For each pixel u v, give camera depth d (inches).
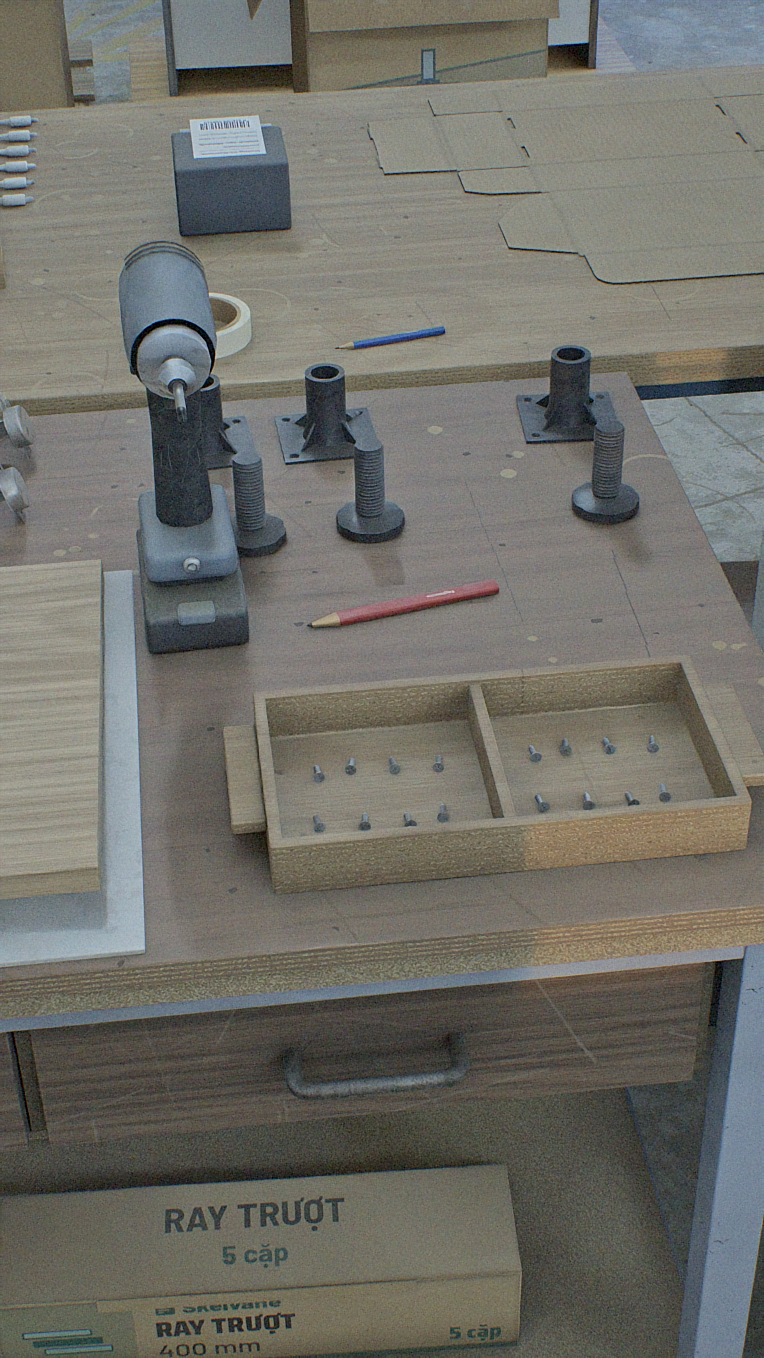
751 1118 53.01
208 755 51.76
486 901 46.92
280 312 75.21
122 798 50.16
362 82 147.73
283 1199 64.33
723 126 89.67
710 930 47.01
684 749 51.17
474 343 72.68
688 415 130.96
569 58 177.31
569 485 62.63
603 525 60.62
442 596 57.13
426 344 72.71
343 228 81.57
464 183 84.91
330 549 59.87
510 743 51.55
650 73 96.00
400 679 51.66
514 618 56.61
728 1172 54.26
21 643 53.92
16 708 50.96
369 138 89.82
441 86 95.21
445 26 145.95
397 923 46.38
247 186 80.21
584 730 51.93
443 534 60.42
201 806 50.06
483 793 49.91
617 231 80.37
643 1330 64.50
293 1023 50.16
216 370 71.41
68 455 64.98
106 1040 49.74
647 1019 51.60
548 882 47.42
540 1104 72.47
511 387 68.13
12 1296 61.51
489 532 60.45
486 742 49.64
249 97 94.60
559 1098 72.69
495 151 87.84
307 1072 51.30
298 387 70.94
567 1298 65.58
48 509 62.19
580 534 60.23
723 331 73.00
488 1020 50.92
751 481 123.77
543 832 47.06
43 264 79.35
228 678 54.55
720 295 75.51
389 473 63.52
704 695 50.78
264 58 170.42
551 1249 67.20
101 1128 51.65
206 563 54.26
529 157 87.31
